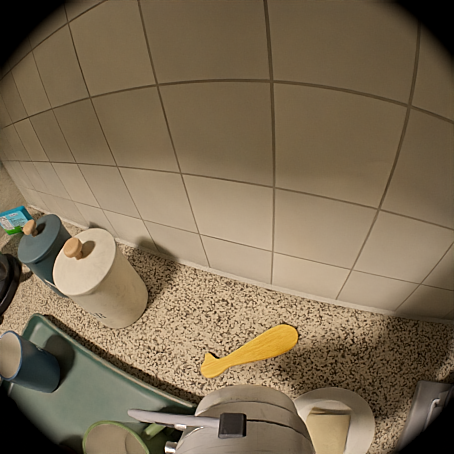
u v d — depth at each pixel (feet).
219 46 0.472
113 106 0.715
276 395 0.467
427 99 0.361
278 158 0.662
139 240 1.396
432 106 0.365
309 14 0.345
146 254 1.427
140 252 1.442
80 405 0.796
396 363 0.826
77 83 0.673
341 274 0.930
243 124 0.622
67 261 0.905
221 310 1.151
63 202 1.502
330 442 0.614
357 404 0.723
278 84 0.502
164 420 0.299
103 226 1.478
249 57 0.473
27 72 0.676
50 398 0.794
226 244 1.074
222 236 1.040
